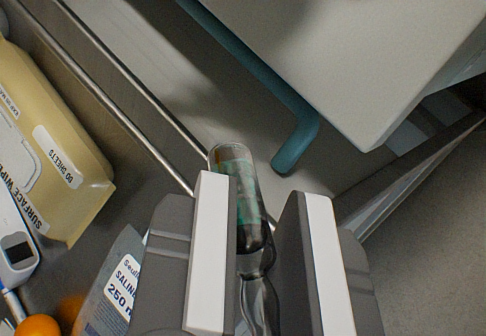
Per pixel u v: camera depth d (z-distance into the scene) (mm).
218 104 578
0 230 620
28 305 672
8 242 621
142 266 87
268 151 561
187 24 683
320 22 419
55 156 512
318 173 581
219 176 103
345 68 415
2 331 713
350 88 417
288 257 101
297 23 429
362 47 405
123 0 640
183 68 596
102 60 522
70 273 615
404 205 1355
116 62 517
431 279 1356
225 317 78
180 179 450
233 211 96
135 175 529
